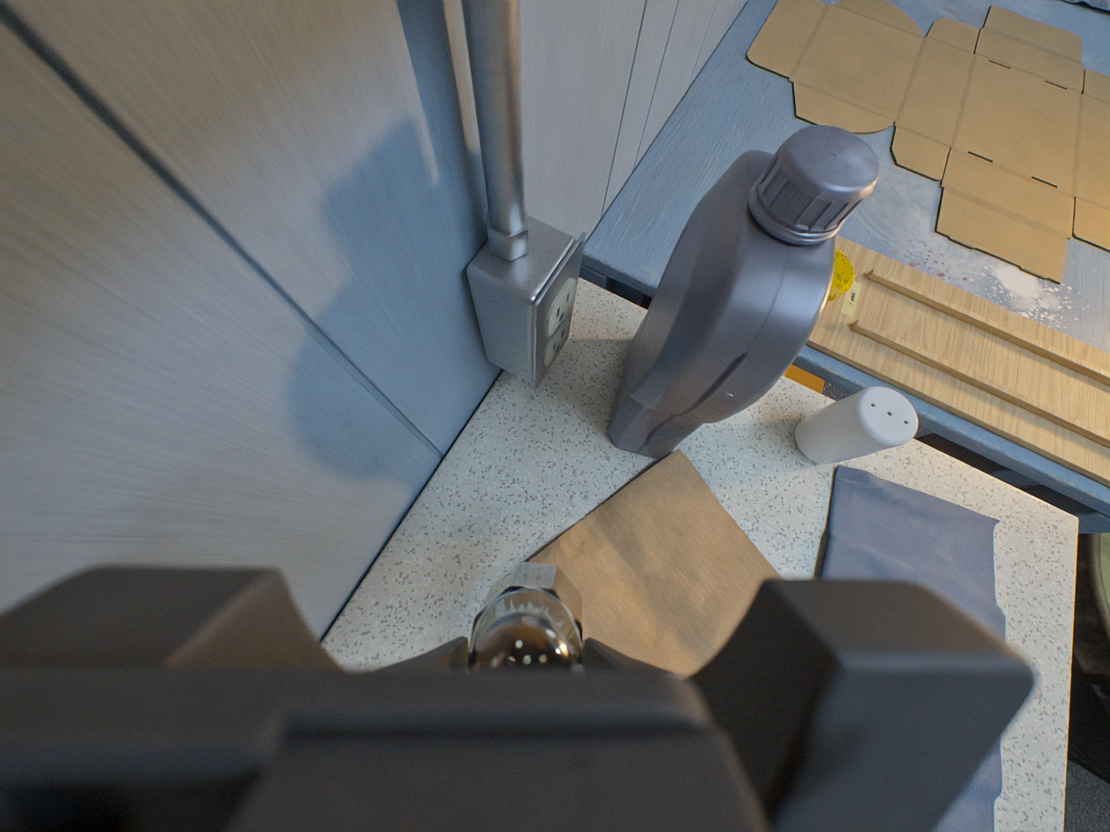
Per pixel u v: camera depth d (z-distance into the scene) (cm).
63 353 7.7
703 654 27.3
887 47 53.8
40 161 6.3
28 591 9.2
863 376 36.2
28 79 5.8
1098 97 52.9
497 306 20.7
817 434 30.8
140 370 9.0
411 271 16.4
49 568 9.3
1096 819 101.0
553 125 21.4
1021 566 31.1
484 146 14.4
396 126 12.2
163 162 7.7
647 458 32.2
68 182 6.7
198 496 12.2
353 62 10.0
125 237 7.7
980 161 47.0
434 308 19.5
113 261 7.7
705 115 47.1
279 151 9.5
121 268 7.8
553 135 22.0
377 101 11.2
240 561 15.5
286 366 12.8
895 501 31.8
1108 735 72.6
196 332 9.7
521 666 10.4
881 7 57.1
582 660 13.4
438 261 17.8
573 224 33.3
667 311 20.4
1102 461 33.8
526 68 16.7
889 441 26.4
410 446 25.0
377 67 10.7
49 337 7.4
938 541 31.1
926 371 35.8
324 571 22.5
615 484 31.3
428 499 30.0
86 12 6.0
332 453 17.6
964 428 35.0
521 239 18.5
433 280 18.2
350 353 15.4
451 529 29.4
